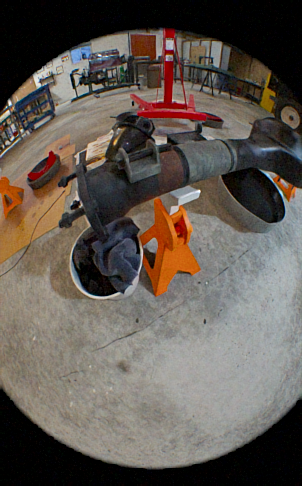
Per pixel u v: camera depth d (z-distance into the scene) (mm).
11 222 688
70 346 425
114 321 475
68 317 473
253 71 2455
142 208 670
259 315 458
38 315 464
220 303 492
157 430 286
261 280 517
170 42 447
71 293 513
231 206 613
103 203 197
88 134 1112
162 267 450
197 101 1728
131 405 339
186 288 521
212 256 569
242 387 339
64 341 431
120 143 657
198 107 1505
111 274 325
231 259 562
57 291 514
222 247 585
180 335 453
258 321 448
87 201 168
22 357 365
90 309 490
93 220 179
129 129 636
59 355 403
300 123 1043
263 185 719
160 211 343
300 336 377
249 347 409
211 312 481
